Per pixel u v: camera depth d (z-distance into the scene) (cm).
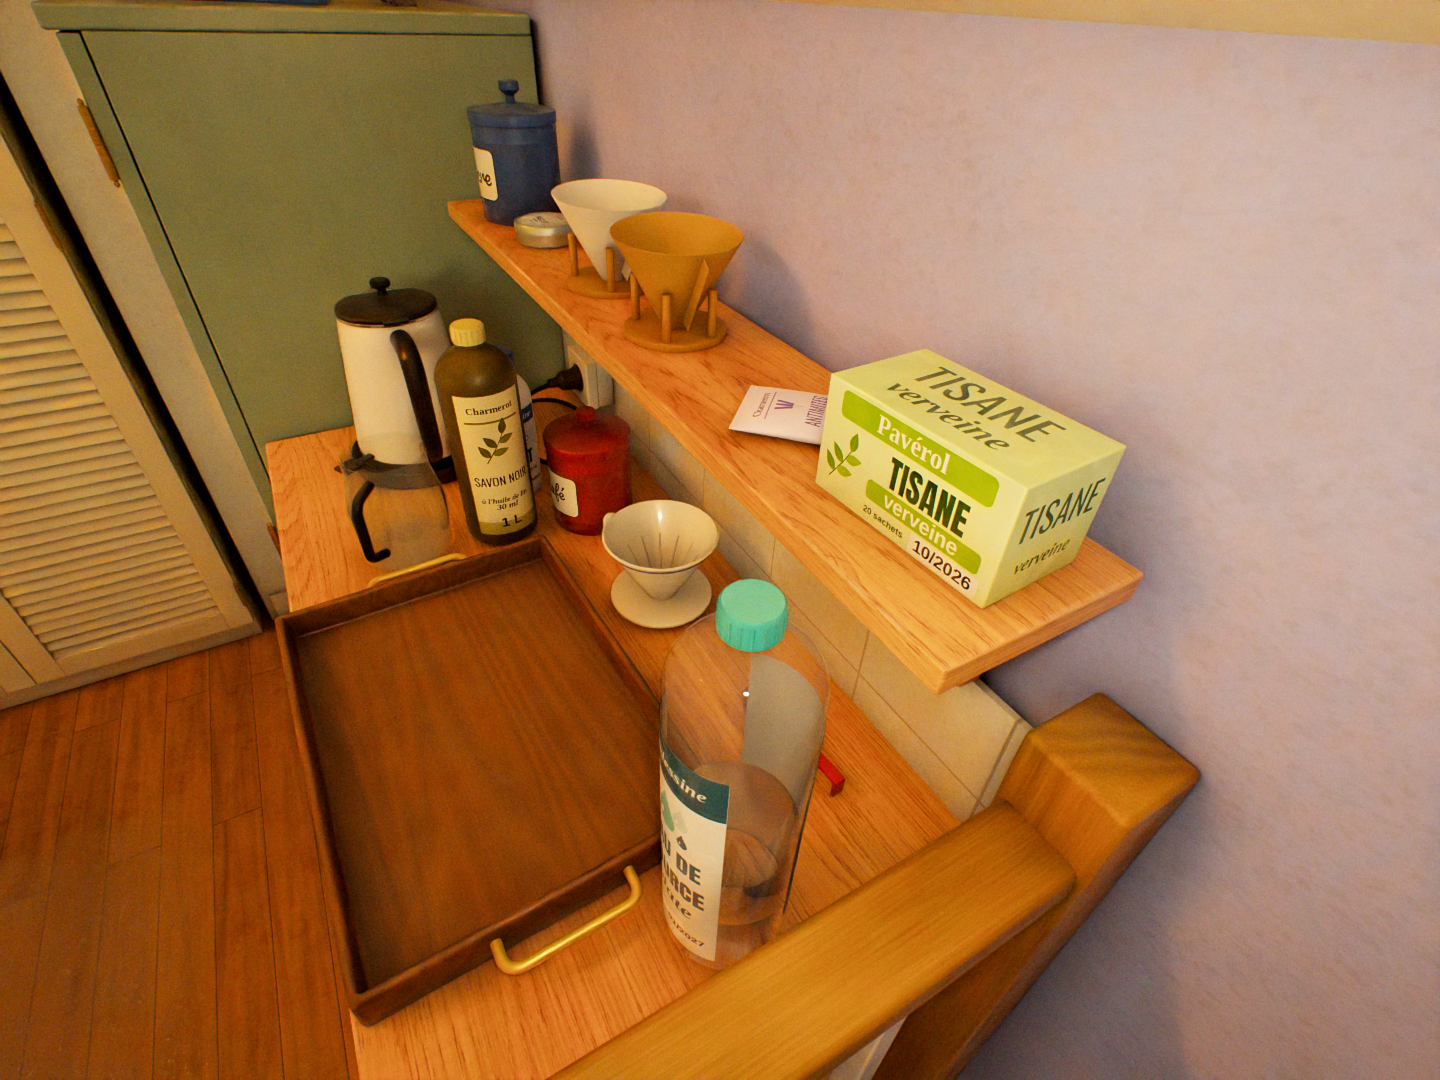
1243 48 29.0
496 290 107.5
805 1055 33.5
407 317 82.9
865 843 56.7
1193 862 42.1
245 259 89.8
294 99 83.6
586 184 69.8
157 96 77.7
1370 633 31.0
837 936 37.7
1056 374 40.8
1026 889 40.1
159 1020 118.4
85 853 140.0
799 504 42.2
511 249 79.8
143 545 160.1
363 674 67.8
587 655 70.8
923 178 45.0
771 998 35.3
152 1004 120.2
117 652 169.7
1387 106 25.9
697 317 63.8
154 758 157.3
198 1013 119.4
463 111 92.6
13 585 151.9
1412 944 33.1
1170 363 35.1
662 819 42.2
